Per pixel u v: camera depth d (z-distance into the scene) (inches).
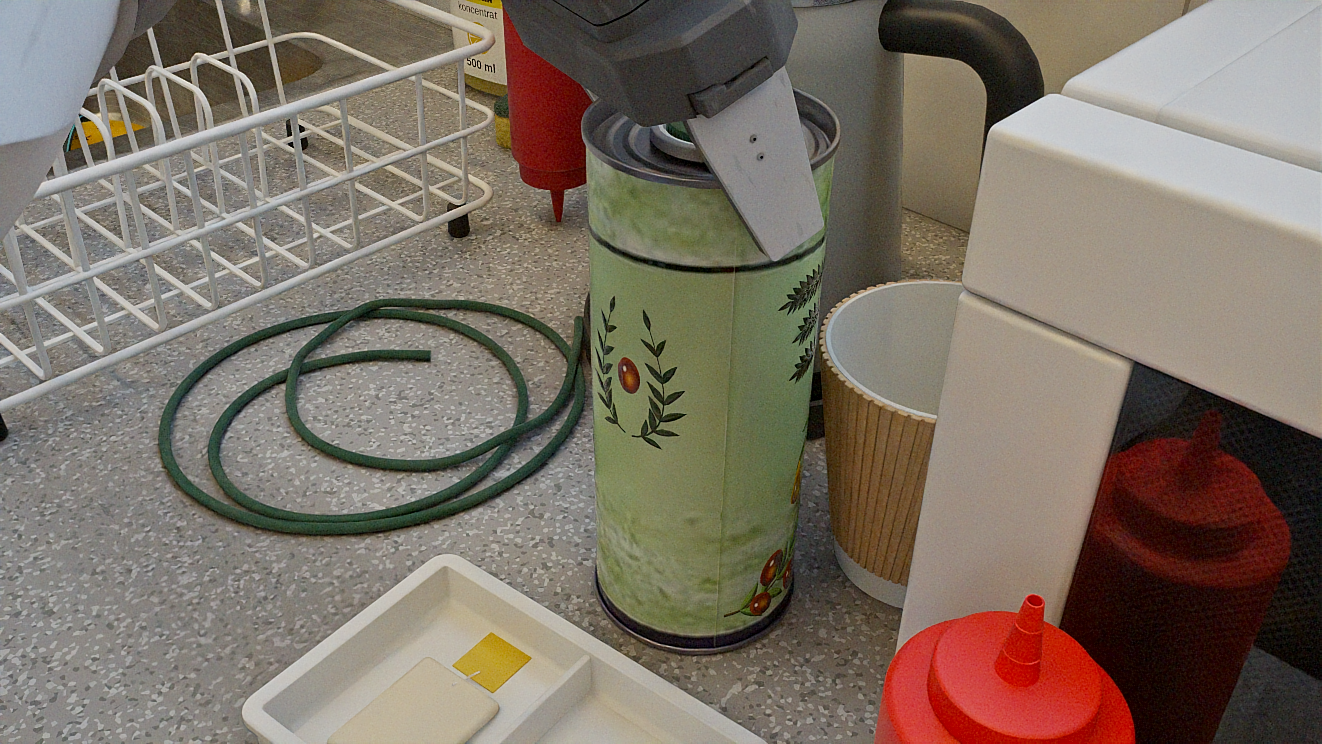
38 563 20.97
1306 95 10.98
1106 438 11.13
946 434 12.43
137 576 20.74
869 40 20.87
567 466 23.21
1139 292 10.26
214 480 22.78
